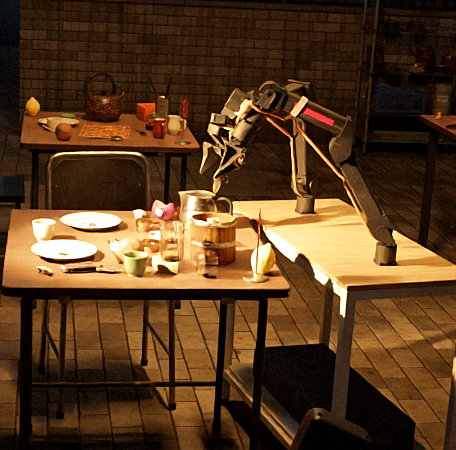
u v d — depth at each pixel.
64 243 3.226
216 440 3.788
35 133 4.898
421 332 4.935
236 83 8.856
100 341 4.619
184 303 5.128
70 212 3.628
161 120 4.915
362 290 3.078
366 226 3.275
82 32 8.578
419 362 4.587
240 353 4.570
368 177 7.999
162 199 7.022
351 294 3.067
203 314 5.000
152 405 4.031
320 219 3.737
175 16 8.651
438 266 3.281
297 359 3.858
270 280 3.048
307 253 3.336
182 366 4.404
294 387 3.622
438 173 8.266
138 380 4.242
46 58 8.590
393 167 8.386
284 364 3.808
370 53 8.768
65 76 8.643
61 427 3.823
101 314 4.927
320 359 3.870
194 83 8.811
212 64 8.790
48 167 4.071
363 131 9.119
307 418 1.733
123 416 3.928
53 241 3.227
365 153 8.746
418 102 8.887
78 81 8.672
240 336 4.760
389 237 3.218
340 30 8.873
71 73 8.644
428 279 3.151
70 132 4.756
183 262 3.165
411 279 3.142
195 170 7.898
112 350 4.524
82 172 4.139
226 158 3.174
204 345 4.635
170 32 8.673
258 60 8.834
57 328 4.728
